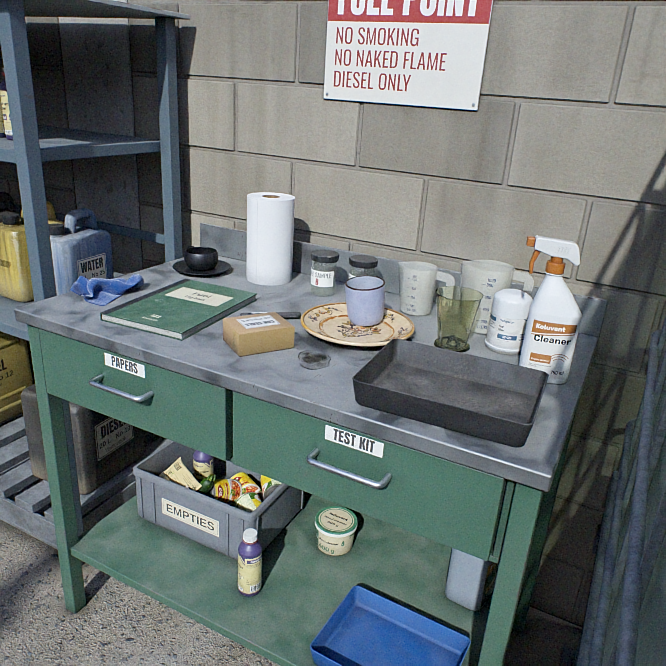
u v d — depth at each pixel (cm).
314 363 119.8
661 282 139.6
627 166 135.7
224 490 171.6
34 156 141.9
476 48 142.0
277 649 137.7
